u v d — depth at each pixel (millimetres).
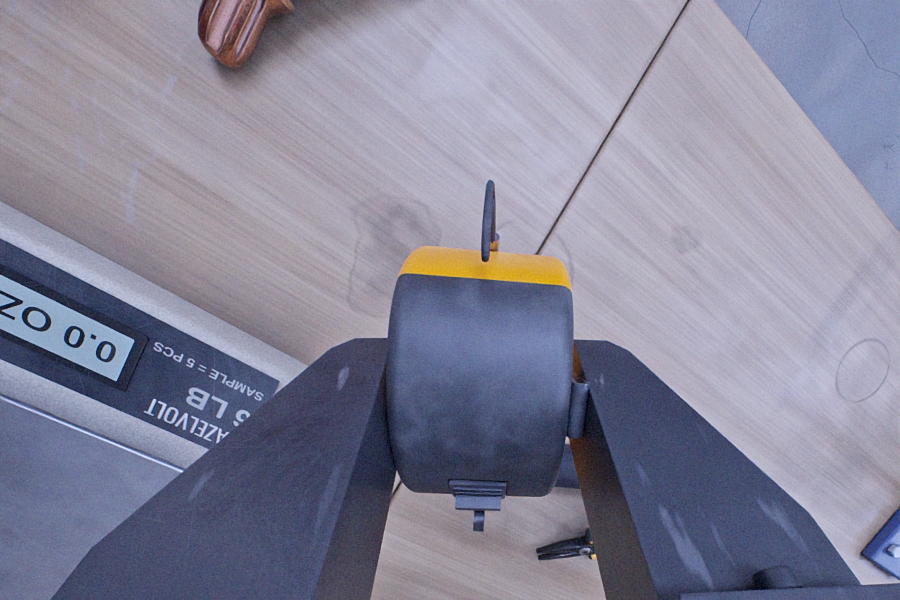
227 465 63
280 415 72
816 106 1089
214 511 56
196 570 50
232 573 50
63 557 170
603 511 75
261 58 179
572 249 229
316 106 188
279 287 207
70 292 153
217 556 52
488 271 86
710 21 209
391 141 197
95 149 177
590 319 243
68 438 158
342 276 211
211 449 65
